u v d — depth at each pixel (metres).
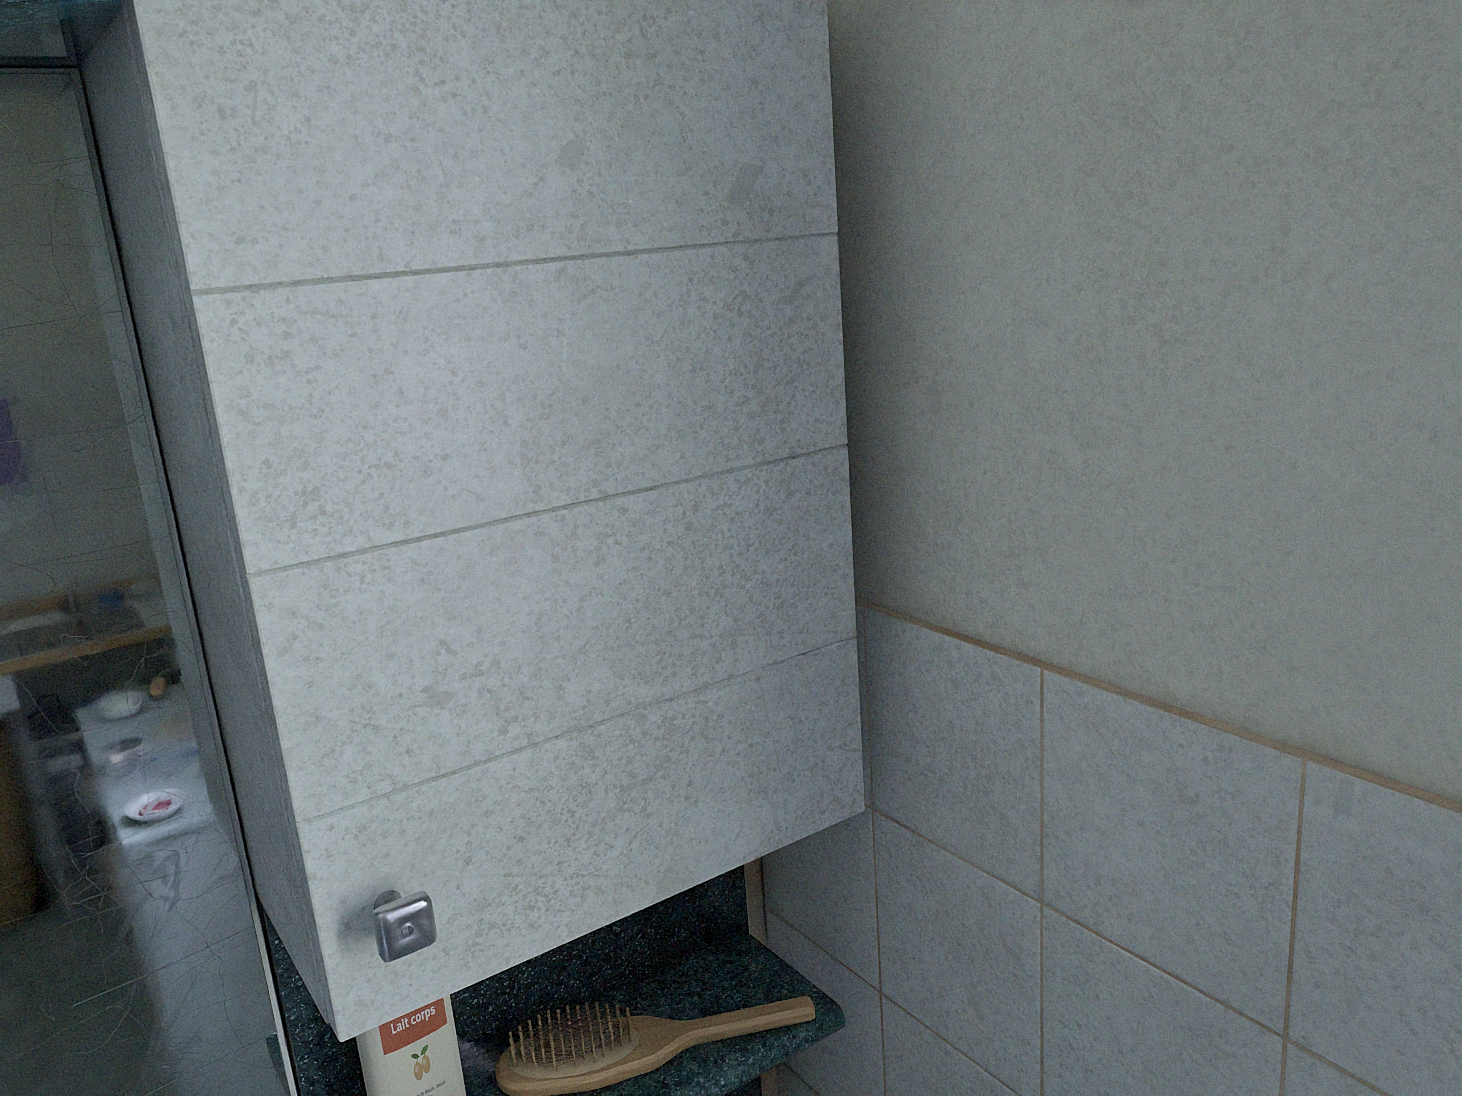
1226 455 0.528
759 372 0.636
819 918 0.895
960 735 0.711
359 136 0.494
